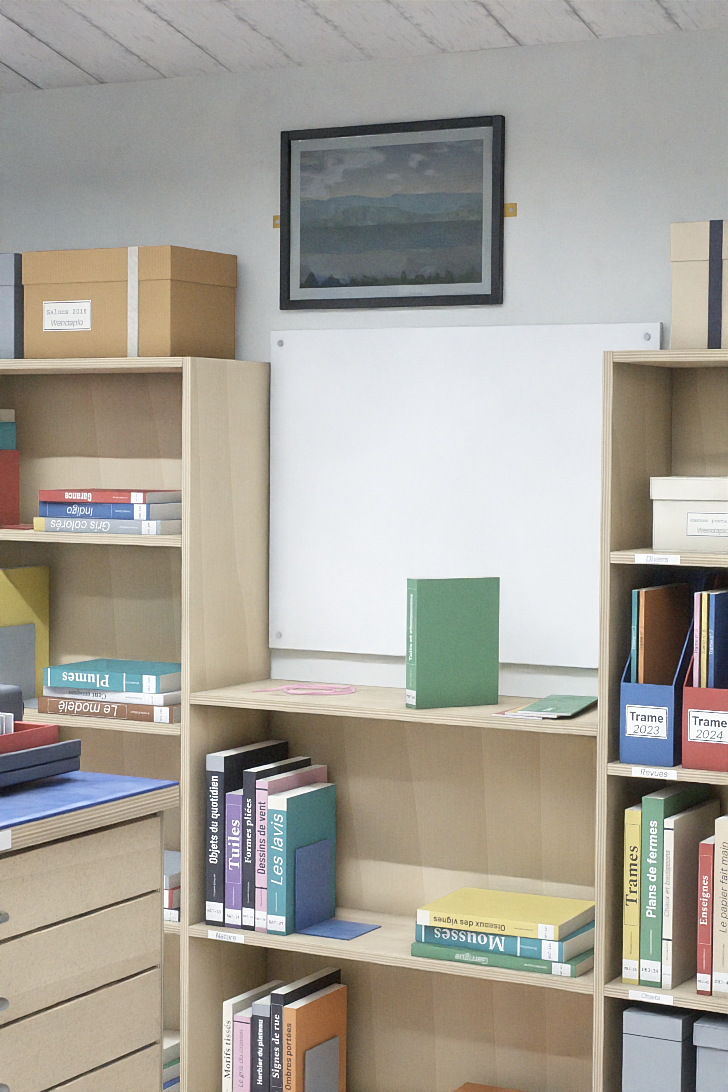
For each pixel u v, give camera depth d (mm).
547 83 3650
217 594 3785
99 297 3808
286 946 3637
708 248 3252
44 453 4184
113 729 3796
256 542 3898
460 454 3733
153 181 4054
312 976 3799
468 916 3484
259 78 3930
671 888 3316
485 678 3578
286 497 3910
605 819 3340
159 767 4080
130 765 4113
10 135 4215
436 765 3788
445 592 3532
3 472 4043
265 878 3682
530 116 3668
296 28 3719
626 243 3592
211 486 3756
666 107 3547
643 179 3572
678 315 3284
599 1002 3358
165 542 3725
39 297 3873
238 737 3864
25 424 4204
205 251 3828
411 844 3819
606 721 3333
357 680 3880
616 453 3329
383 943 3618
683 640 3492
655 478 3321
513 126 3684
